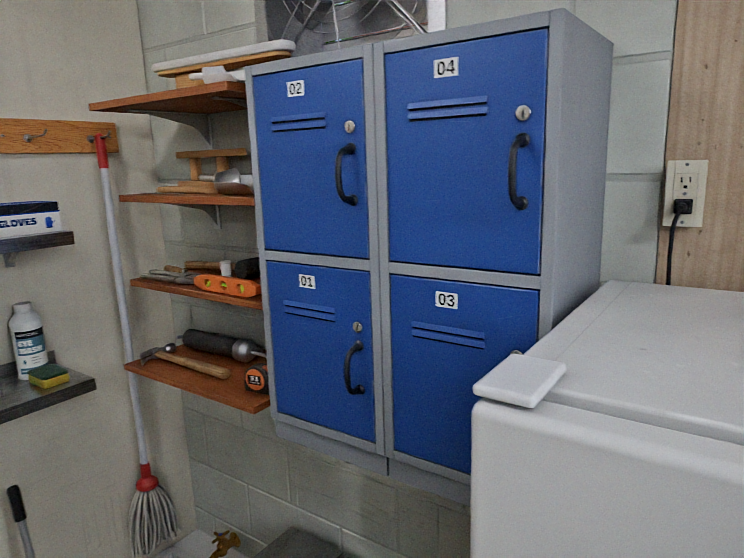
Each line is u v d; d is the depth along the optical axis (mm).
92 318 1658
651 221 969
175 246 1804
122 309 1649
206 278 1369
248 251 1607
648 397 493
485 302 855
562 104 740
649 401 485
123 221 1710
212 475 1941
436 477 990
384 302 970
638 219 980
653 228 969
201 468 1973
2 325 1457
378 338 993
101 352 1692
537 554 490
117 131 1666
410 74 854
